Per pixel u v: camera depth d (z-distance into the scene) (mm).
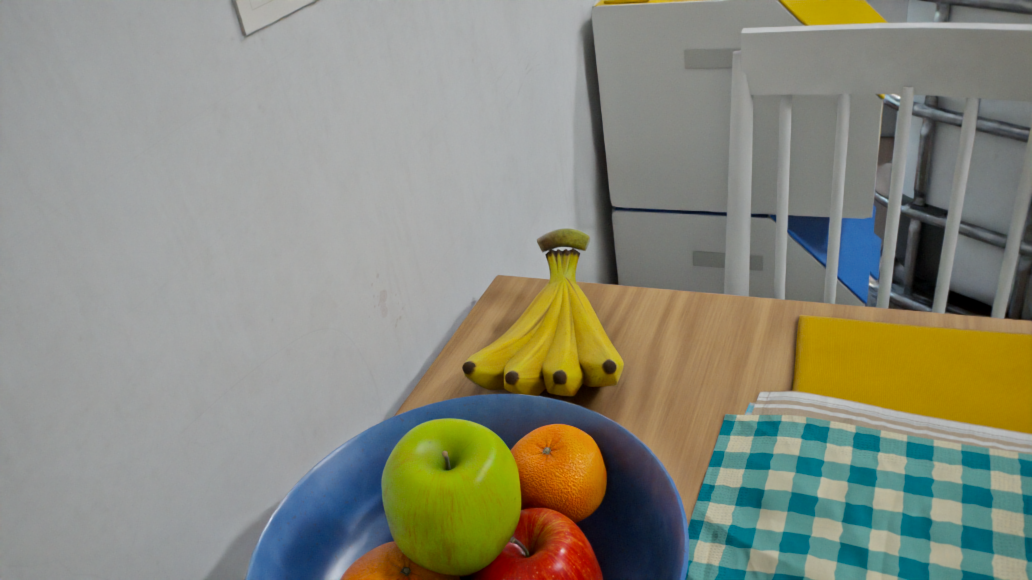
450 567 434
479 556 433
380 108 689
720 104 1095
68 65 423
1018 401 595
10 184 400
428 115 762
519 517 457
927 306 1720
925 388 620
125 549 483
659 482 492
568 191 1124
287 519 512
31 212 411
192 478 528
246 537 581
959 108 1514
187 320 513
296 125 592
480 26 842
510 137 934
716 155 1136
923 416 594
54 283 426
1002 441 563
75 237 435
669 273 1268
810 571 494
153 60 472
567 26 1067
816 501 539
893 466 553
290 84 582
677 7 1046
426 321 792
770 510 542
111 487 471
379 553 462
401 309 748
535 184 1014
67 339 436
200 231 516
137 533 491
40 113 411
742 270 1111
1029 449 553
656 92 1118
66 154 426
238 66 534
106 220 452
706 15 1039
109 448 467
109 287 458
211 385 537
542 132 1020
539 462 499
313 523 528
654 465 498
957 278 1675
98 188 446
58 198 424
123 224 463
